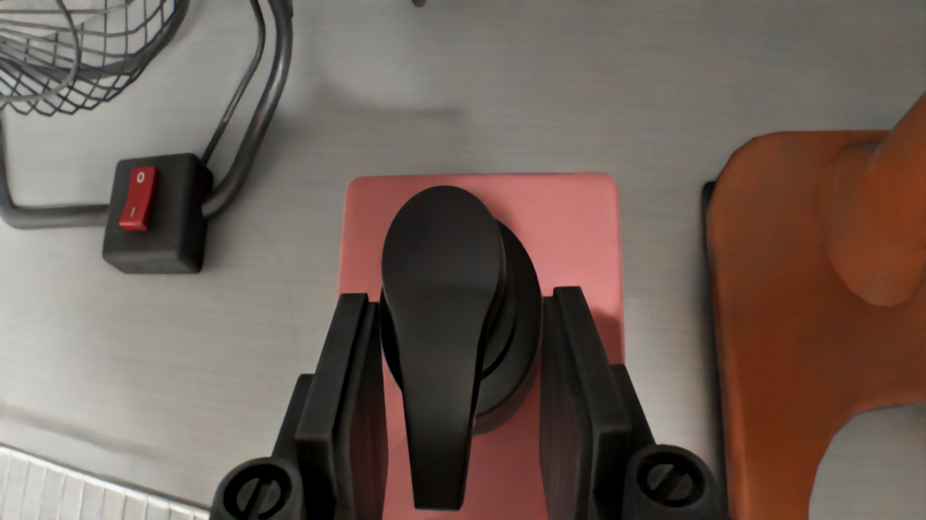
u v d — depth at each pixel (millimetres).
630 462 76
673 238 281
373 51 326
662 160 292
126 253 284
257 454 276
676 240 281
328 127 317
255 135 305
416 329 95
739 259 249
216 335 294
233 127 324
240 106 327
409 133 310
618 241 154
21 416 295
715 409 259
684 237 281
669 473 76
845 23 301
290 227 305
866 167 226
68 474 255
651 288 276
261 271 300
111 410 290
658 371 267
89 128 339
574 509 83
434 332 94
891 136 208
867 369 230
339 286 159
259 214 309
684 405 261
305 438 78
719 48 304
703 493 71
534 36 317
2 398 299
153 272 300
